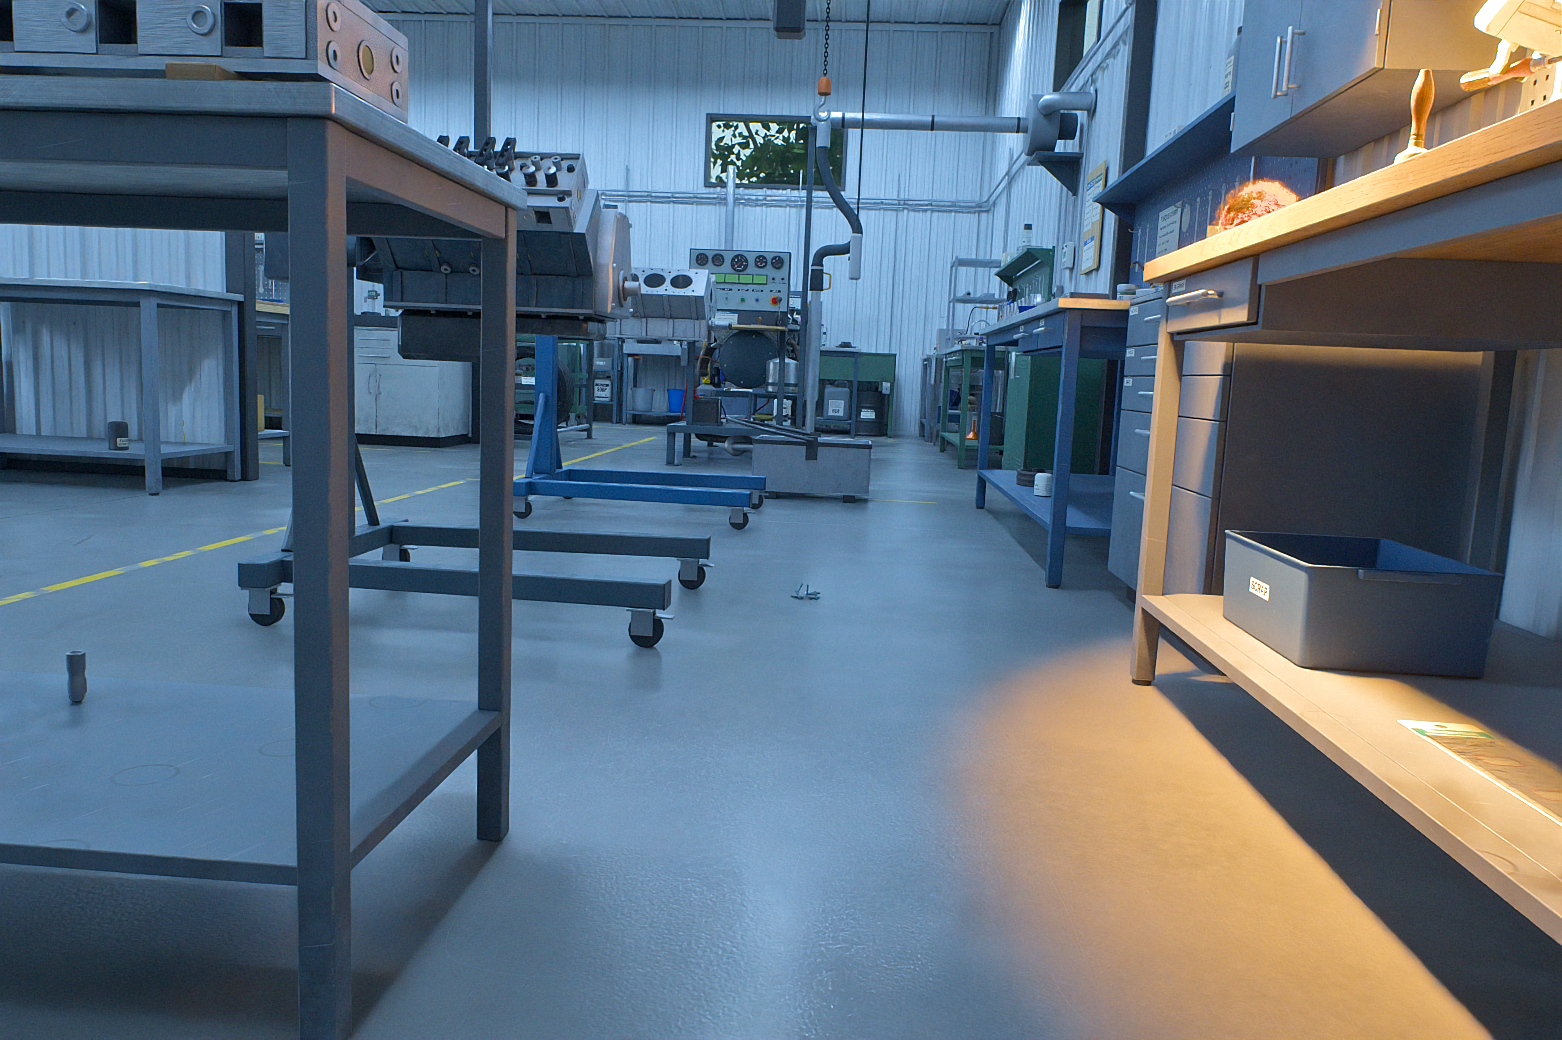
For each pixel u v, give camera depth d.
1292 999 1.153
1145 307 3.050
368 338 7.685
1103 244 6.255
